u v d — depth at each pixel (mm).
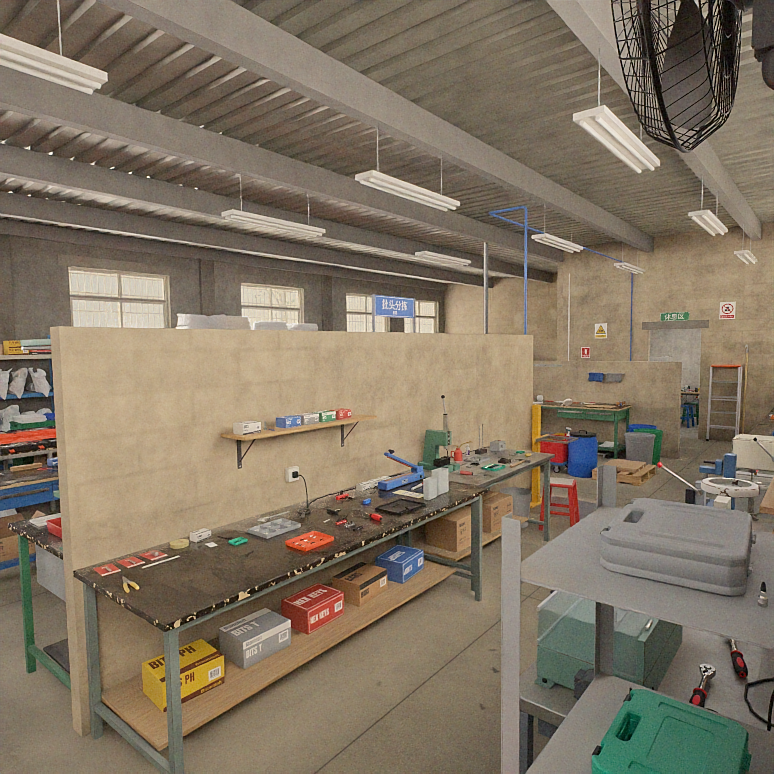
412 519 3167
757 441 3282
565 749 1109
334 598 3248
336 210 8129
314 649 2940
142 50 3712
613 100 4585
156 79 4113
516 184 6042
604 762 989
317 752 2449
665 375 8551
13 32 3482
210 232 9218
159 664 2573
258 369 3265
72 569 2503
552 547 1069
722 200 6759
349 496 3674
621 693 1284
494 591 4025
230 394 3121
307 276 13313
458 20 3418
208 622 3064
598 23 3036
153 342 2758
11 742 2538
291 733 2572
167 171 6268
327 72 3799
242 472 3204
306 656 2874
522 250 10154
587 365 9303
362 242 9377
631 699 1165
